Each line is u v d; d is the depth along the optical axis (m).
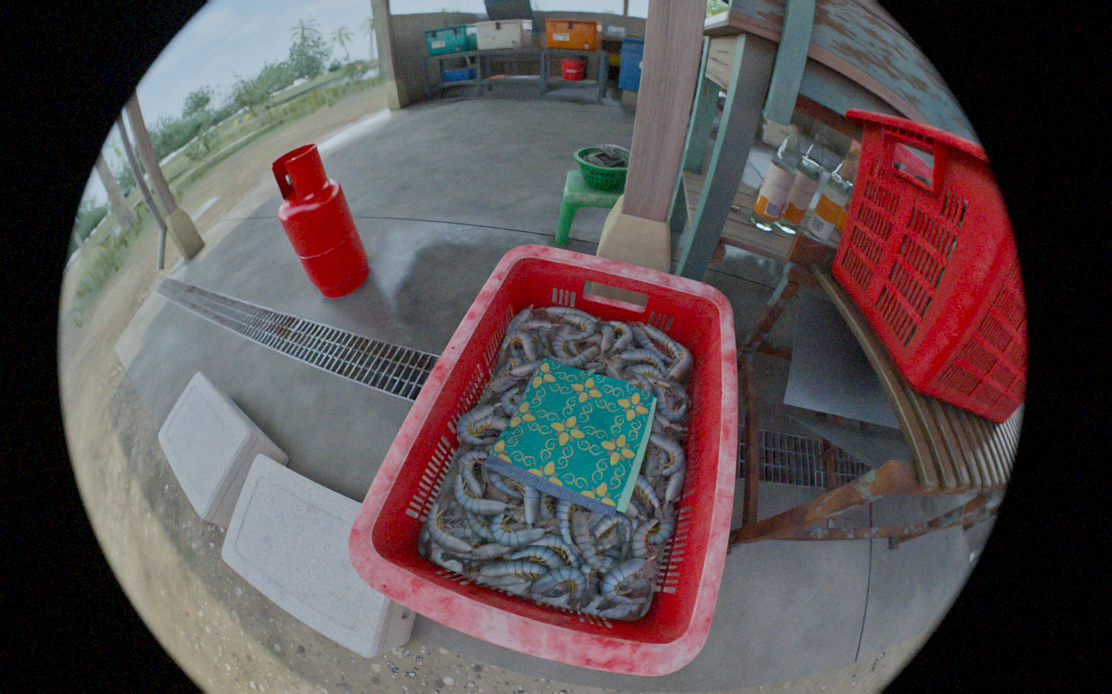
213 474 0.455
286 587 0.358
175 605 0.310
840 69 0.285
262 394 0.771
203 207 1.901
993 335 0.133
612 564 0.380
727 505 0.338
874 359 0.304
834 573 0.471
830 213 0.677
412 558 0.376
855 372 0.507
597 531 0.409
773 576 0.504
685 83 0.397
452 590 0.293
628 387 0.523
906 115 0.258
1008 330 0.110
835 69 0.292
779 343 0.897
